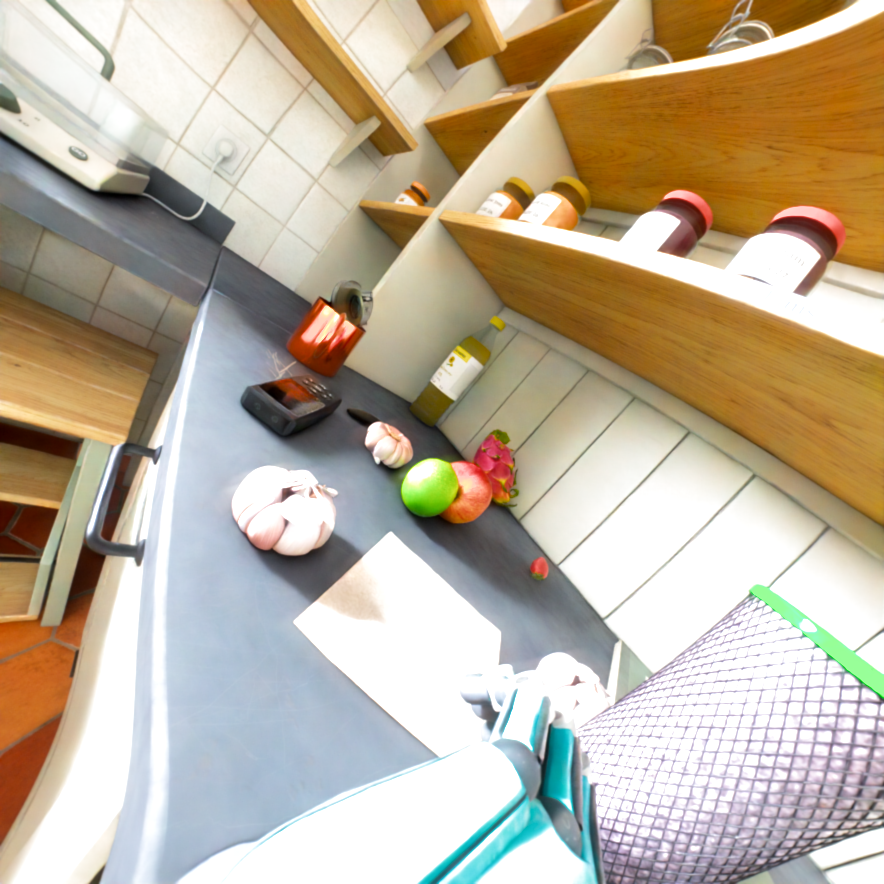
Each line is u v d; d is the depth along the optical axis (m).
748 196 0.376
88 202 0.326
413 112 0.770
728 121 0.314
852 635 0.257
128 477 0.882
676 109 0.346
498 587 0.299
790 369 0.218
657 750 0.098
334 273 0.914
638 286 0.289
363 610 0.169
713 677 0.101
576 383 0.558
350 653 0.140
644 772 0.097
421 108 0.773
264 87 0.587
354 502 0.252
